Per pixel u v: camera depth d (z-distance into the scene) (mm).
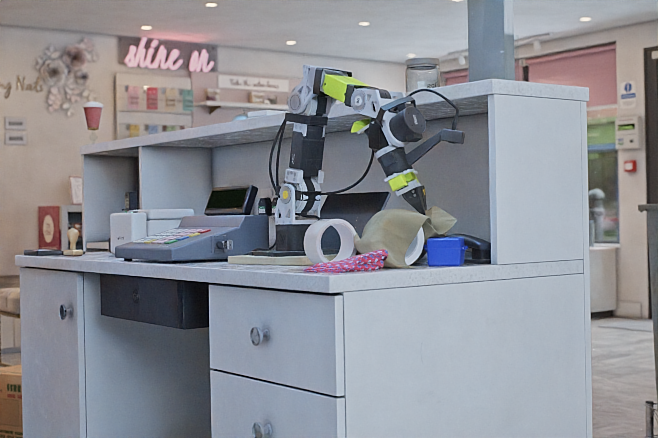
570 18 7556
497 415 1934
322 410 1740
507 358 1952
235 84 8490
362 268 1826
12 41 7406
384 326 1768
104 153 3511
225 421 2006
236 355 1968
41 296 2808
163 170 3216
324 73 2067
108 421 2648
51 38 7584
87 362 2615
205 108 8325
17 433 3842
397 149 1951
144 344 2713
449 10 7174
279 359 1846
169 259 2226
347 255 1951
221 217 2409
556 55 8517
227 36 8049
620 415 4176
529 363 1989
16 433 3845
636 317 7818
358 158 2693
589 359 2098
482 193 2323
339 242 2442
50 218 7166
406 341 1798
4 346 6413
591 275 7784
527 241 1989
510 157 1963
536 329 2002
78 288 2605
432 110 2235
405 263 1926
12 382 3853
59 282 2700
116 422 2662
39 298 2821
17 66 7426
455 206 2396
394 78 9603
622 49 7903
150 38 8070
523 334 1980
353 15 7292
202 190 3300
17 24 7375
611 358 5767
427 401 1827
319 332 1744
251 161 3125
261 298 1892
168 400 2754
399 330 1789
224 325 2003
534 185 2003
